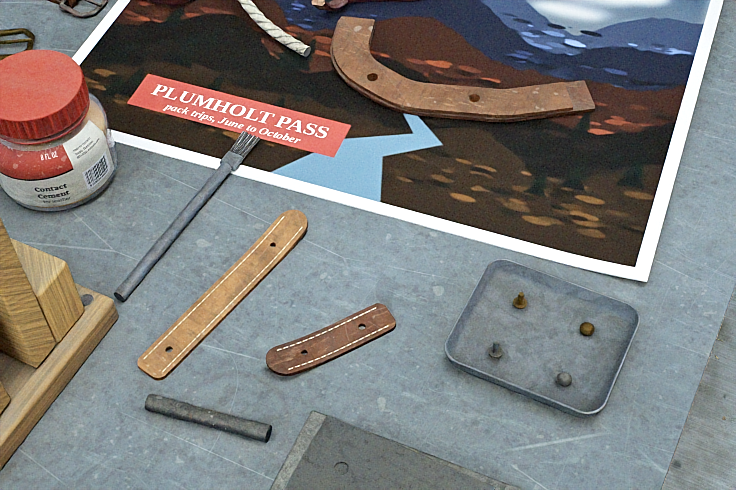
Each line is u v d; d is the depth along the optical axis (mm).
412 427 640
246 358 672
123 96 818
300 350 669
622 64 827
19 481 624
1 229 567
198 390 659
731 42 842
